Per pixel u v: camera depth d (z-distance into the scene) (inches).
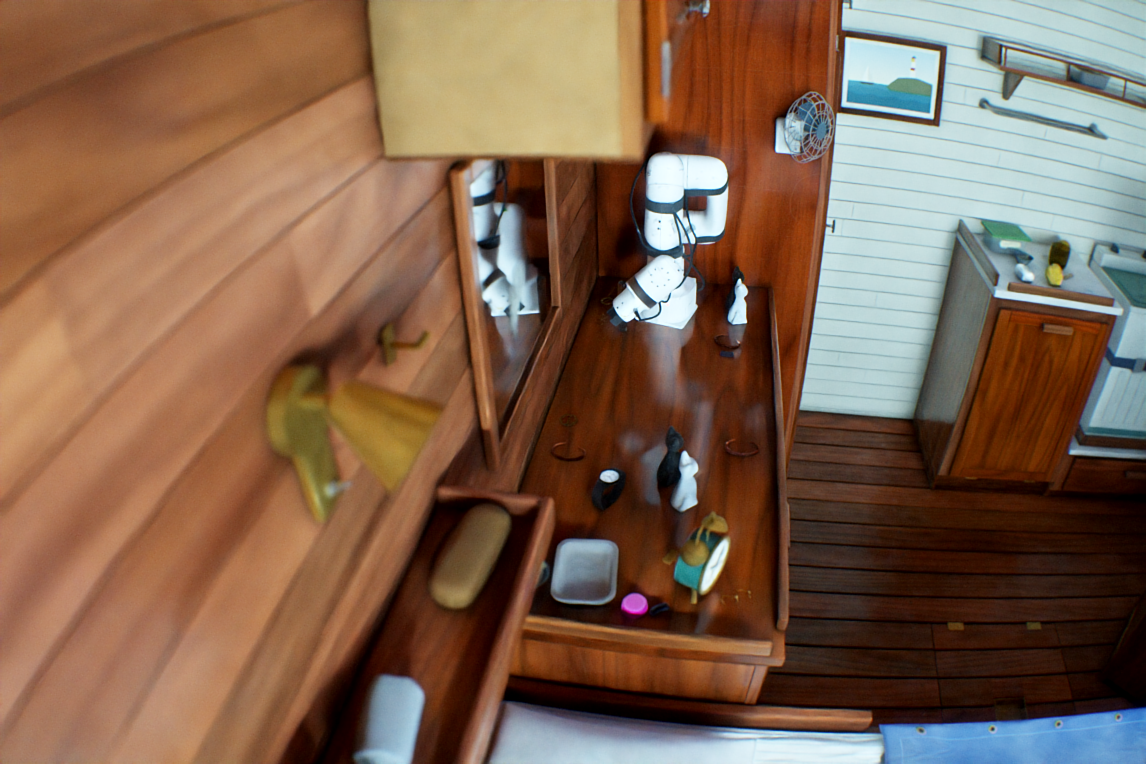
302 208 21.85
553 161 51.97
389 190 28.04
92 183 12.77
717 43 63.73
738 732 42.42
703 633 41.79
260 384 20.56
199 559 17.79
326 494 23.84
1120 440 84.88
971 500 95.12
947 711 67.73
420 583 32.21
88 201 12.75
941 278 96.91
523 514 35.44
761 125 67.58
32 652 11.38
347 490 26.80
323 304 23.96
